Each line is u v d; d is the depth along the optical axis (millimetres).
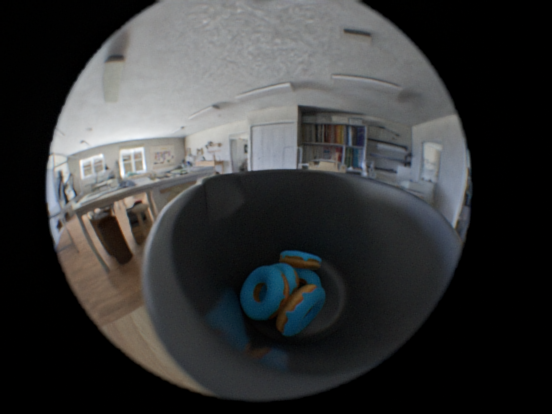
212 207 177
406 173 1080
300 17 321
